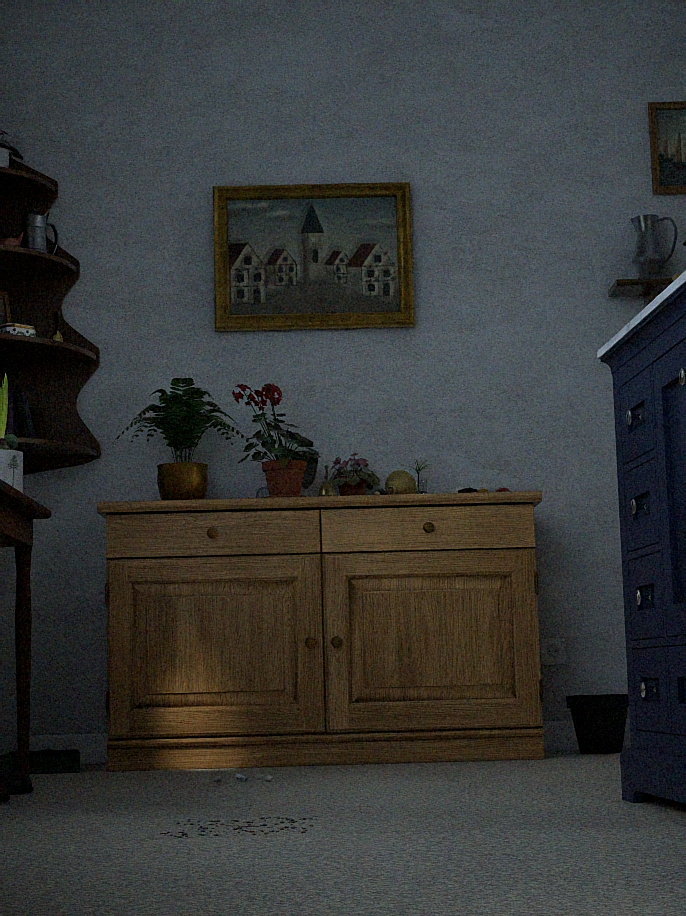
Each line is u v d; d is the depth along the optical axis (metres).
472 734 4.530
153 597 4.569
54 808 3.223
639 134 5.259
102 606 5.030
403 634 4.563
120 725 4.516
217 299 5.116
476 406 5.132
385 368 5.143
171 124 5.238
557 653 5.031
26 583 3.918
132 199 5.203
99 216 5.194
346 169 5.228
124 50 5.269
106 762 4.954
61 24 5.277
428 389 5.137
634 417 2.953
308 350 5.147
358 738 4.526
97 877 2.055
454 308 5.173
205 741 4.516
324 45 5.282
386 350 5.151
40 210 5.175
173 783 3.911
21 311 5.131
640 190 5.234
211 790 3.625
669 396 2.770
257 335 5.151
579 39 5.298
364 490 4.933
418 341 5.157
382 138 5.243
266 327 5.110
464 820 2.712
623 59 5.291
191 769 4.510
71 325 5.146
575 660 5.031
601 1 5.317
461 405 5.131
